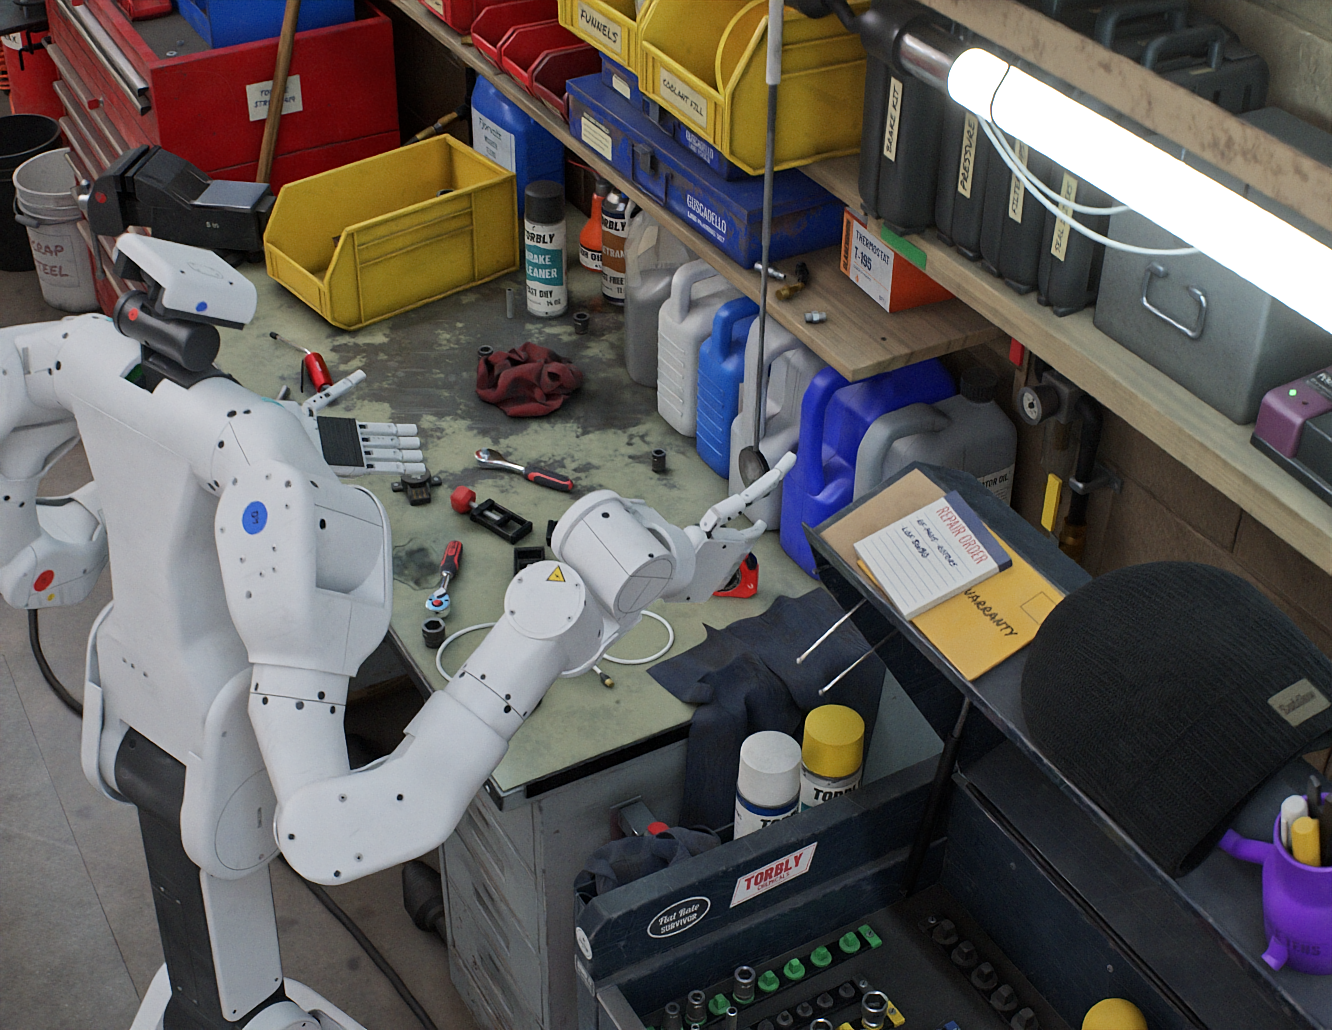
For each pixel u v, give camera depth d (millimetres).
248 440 1614
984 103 1437
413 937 3106
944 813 1891
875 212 1871
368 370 2806
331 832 1531
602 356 2849
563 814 2144
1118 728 1256
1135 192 1307
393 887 3199
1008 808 1809
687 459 2619
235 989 2077
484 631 2299
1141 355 1659
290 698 1554
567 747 2128
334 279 2837
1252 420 1574
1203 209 1255
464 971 2691
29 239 4792
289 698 1553
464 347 2866
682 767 2210
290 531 1544
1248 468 1519
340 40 3480
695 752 2185
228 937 2029
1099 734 1261
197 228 3030
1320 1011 1121
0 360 1776
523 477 2576
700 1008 1756
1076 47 1314
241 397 1657
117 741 1934
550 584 1638
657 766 2185
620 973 1747
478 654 1628
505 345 2872
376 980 3026
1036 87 1405
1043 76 1622
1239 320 1532
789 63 1912
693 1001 1752
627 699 2198
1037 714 1299
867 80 1807
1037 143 1395
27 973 3011
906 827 1869
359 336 2890
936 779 1819
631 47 2107
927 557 1463
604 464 2606
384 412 2709
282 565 1541
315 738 1556
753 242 2208
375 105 3594
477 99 3208
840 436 2334
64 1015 2942
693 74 2093
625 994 1752
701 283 2621
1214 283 1545
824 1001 1787
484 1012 2655
